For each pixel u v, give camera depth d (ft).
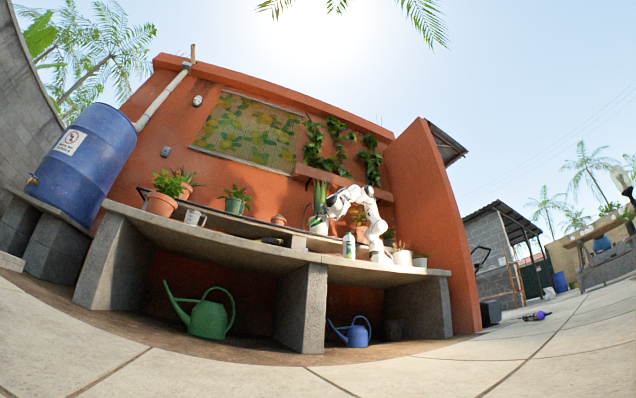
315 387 1.407
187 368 1.355
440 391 1.066
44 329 0.776
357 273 4.478
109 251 2.566
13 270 1.519
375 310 6.237
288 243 5.536
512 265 12.335
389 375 1.687
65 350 0.713
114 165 4.198
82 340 0.997
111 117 4.016
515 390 0.690
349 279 5.184
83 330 1.198
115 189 5.059
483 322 4.504
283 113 9.322
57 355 0.605
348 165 9.203
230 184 6.675
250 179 7.048
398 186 8.885
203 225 5.562
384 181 9.615
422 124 8.250
